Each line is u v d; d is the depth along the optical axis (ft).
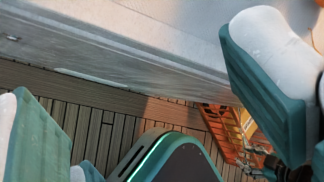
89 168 0.263
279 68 0.185
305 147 0.198
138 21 1.107
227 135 4.631
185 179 3.669
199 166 3.772
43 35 1.337
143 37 1.121
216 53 1.311
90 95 3.874
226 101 2.509
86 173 0.260
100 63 1.871
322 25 1.704
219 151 5.098
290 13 1.551
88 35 1.160
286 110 0.172
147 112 4.326
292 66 0.182
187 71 1.435
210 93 2.172
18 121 0.188
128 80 2.604
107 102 4.000
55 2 0.952
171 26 1.183
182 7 1.200
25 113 0.198
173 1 1.176
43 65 3.064
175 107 4.576
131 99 4.182
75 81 3.763
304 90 0.171
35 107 0.208
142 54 1.288
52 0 0.947
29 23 1.153
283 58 0.188
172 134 3.784
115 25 1.061
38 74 3.533
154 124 4.399
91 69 2.371
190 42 1.235
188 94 2.654
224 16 1.318
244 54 0.206
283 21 0.208
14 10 1.023
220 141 5.075
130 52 1.276
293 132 0.183
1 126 0.185
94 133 3.931
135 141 4.252
